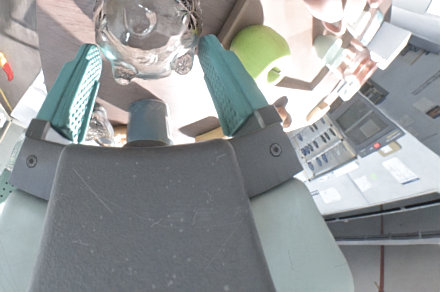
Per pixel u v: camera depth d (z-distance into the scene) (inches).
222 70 2.95
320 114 15.35
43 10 6.07
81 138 2.61
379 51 6.92
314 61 8.56
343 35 7.25
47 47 7.15
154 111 8.43
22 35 39.24
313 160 45.16
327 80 11.36
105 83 8.55
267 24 6.56
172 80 8.51
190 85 8.82
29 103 15.47
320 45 6.54
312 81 10.30
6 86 53.77
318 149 45.69
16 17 35.93
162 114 8.45
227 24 6.28
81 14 6.28
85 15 6.31
